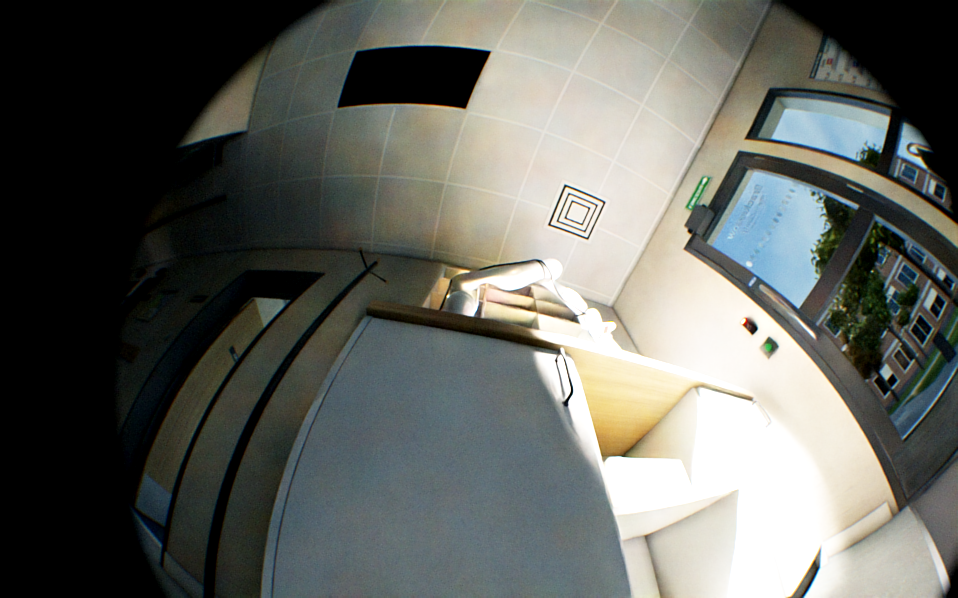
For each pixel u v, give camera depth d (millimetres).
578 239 1952
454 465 322
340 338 987
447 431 353
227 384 490
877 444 379
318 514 191
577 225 1848
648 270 2000
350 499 226
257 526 332
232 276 776
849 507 434
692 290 1513
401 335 446
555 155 1398
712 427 701
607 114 1144
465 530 267
